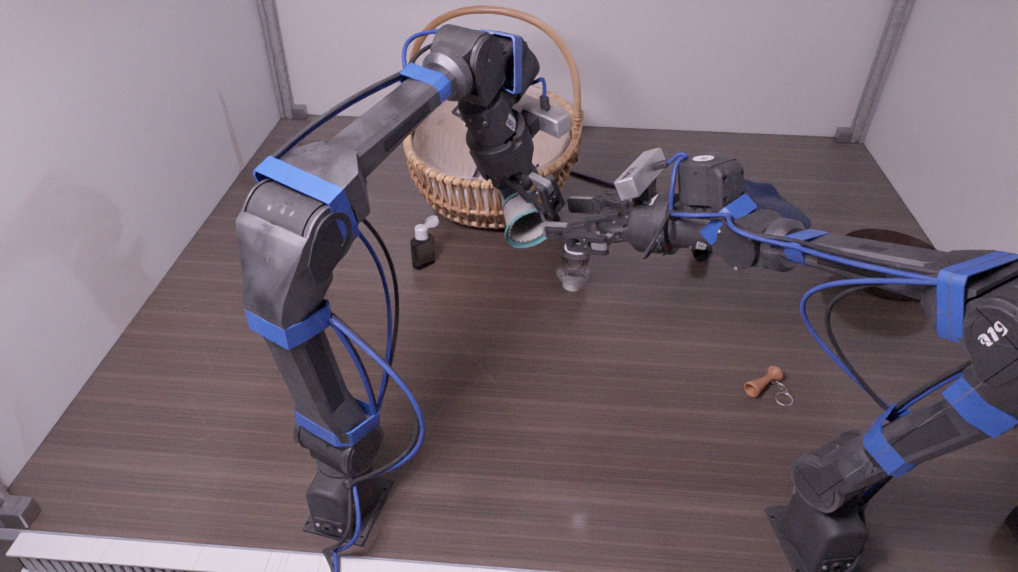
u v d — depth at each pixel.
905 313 1.172
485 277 1.238
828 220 1.389
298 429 0.792
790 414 0.999
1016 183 1.100
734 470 0.923
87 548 0.832
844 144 1.640
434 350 1.094
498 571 0.814
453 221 1.326
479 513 0.870
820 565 0.792
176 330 1.125
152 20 1.153
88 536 0.845
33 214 0.910
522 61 0.821
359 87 1.686
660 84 1.624
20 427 0.908
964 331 0.555
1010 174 1.115
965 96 1.249
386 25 1.589
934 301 0.572
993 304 0.531
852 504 0.780
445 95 0.714
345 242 0.630
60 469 0.916
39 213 0.920
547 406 1.006
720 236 0.783
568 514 0.870
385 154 0.667
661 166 0.842
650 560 0.823
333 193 0.601
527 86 0.837
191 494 0.888
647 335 1.125
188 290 1.203
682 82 1.617
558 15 1.546
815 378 1.054
